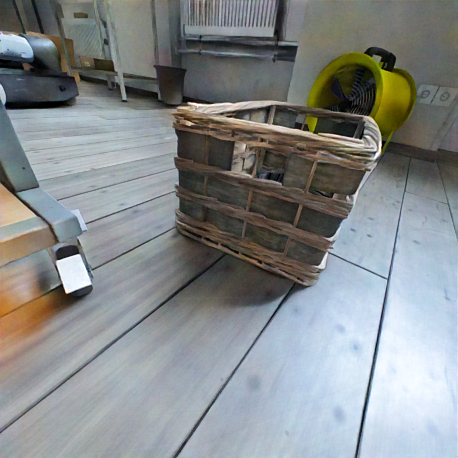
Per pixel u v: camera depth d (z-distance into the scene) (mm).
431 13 1094
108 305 319
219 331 306
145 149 924
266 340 303
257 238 390
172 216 530
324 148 266
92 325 293
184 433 216
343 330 328
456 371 296
